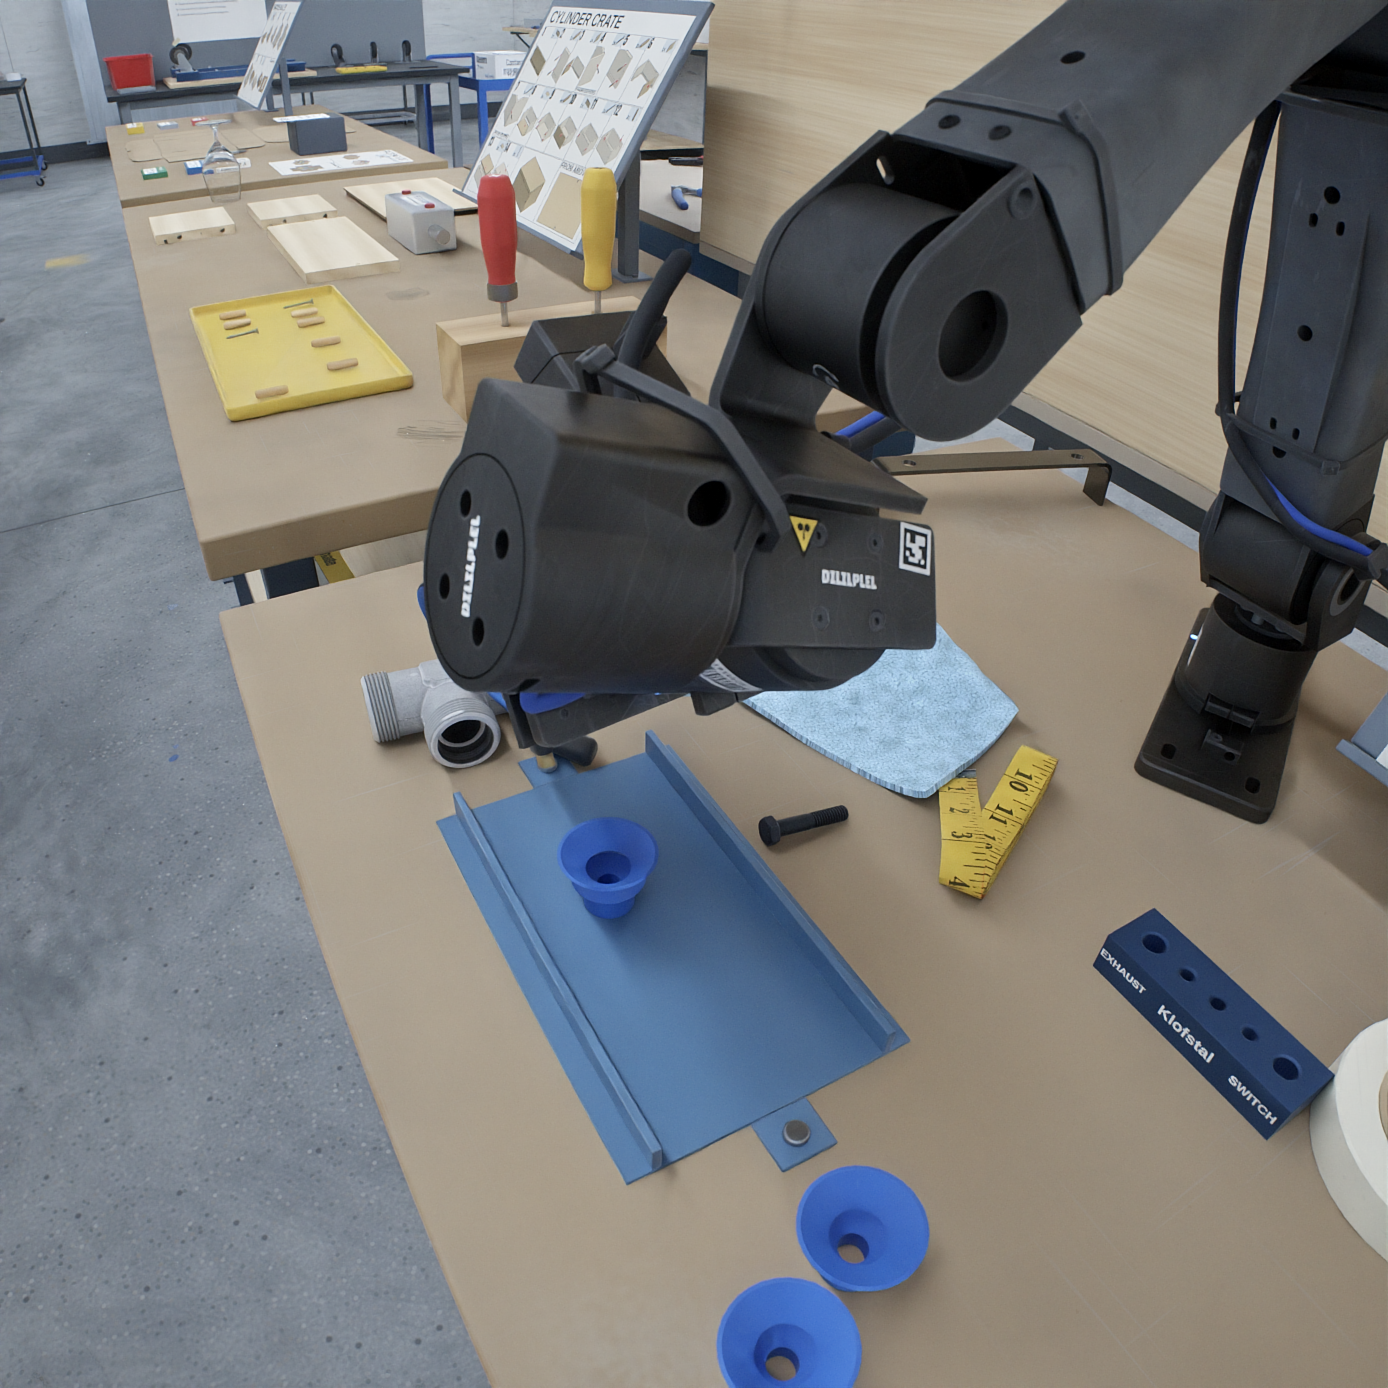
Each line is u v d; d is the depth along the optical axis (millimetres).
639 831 422
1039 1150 345
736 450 226
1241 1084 351
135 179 1816
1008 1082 367
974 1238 318
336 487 726
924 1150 344
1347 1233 316
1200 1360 284
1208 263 686
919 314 224
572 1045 371
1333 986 403
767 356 278
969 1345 290
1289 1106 334
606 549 219
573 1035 375
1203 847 469
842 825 473
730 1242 316
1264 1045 355
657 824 466
